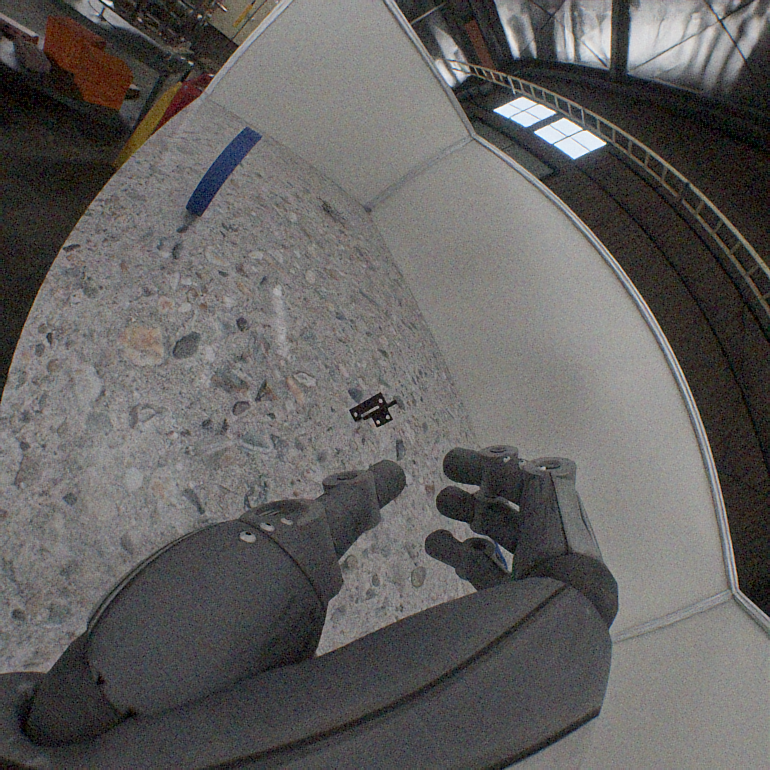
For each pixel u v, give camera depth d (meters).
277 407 0.253
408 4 2.155
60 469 0.078
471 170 0.783
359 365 0.408
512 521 0.087
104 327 0.131
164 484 0.136
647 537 0.408
